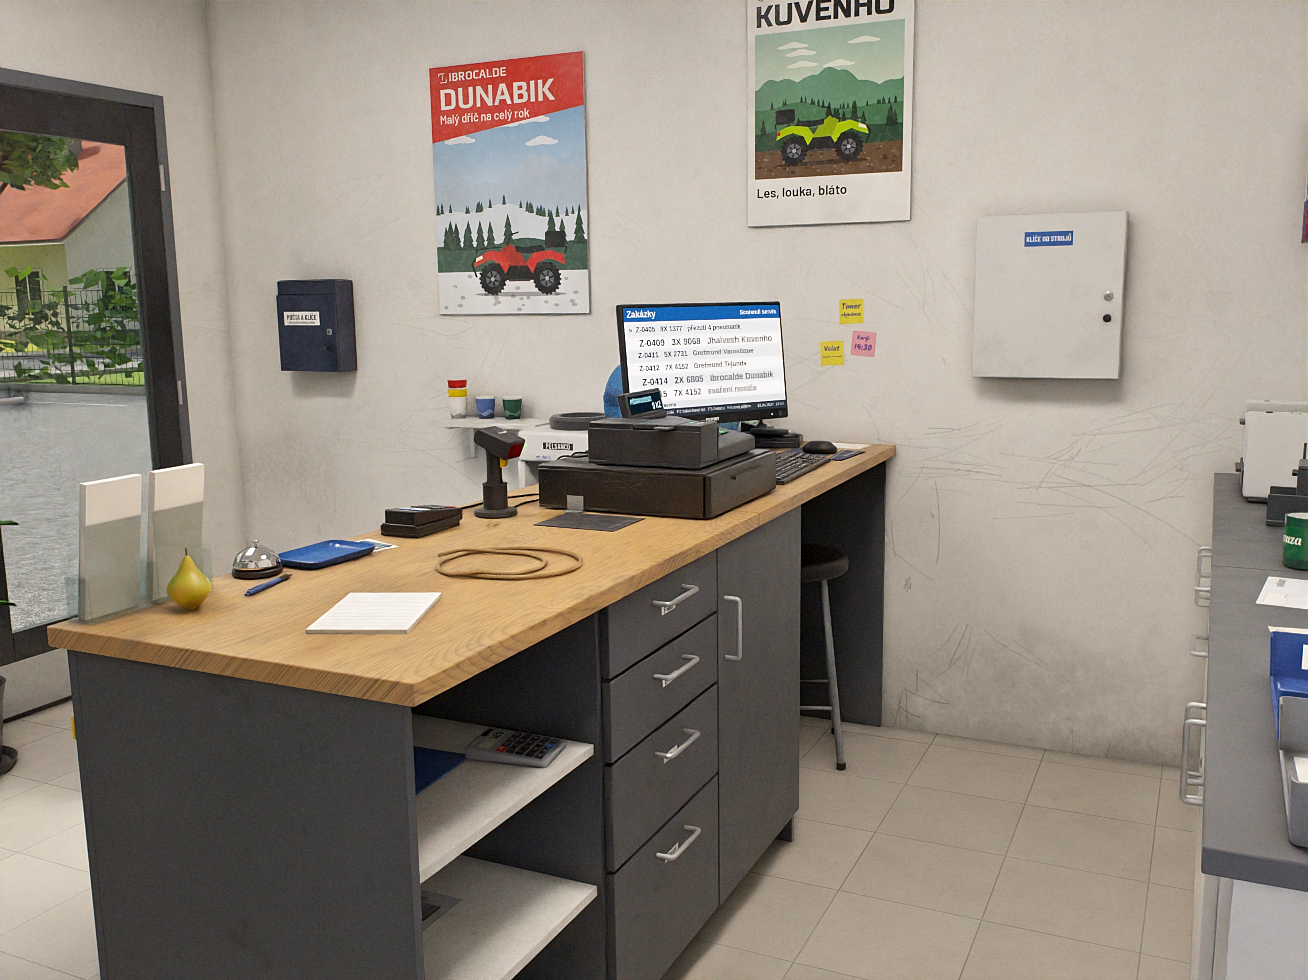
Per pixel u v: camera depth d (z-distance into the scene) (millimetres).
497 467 2553
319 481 4676
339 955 1616
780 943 2549
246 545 4899
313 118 4411
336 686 1520
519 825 2101
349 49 4293
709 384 3242
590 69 3898
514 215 4093
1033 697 3597
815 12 3541
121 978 1826
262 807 1635
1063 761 3505
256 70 4490
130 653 1679
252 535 4876
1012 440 3503
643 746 2122
